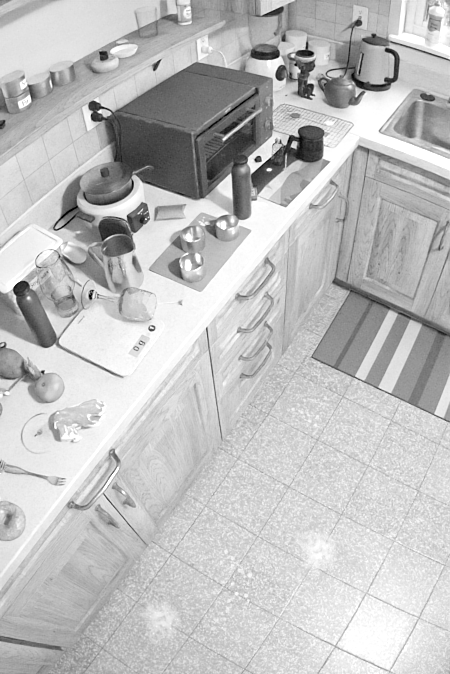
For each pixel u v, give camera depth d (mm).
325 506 1860
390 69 1996
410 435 2016
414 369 2193
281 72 1833
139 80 1492
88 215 1337
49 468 1015
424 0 1727
